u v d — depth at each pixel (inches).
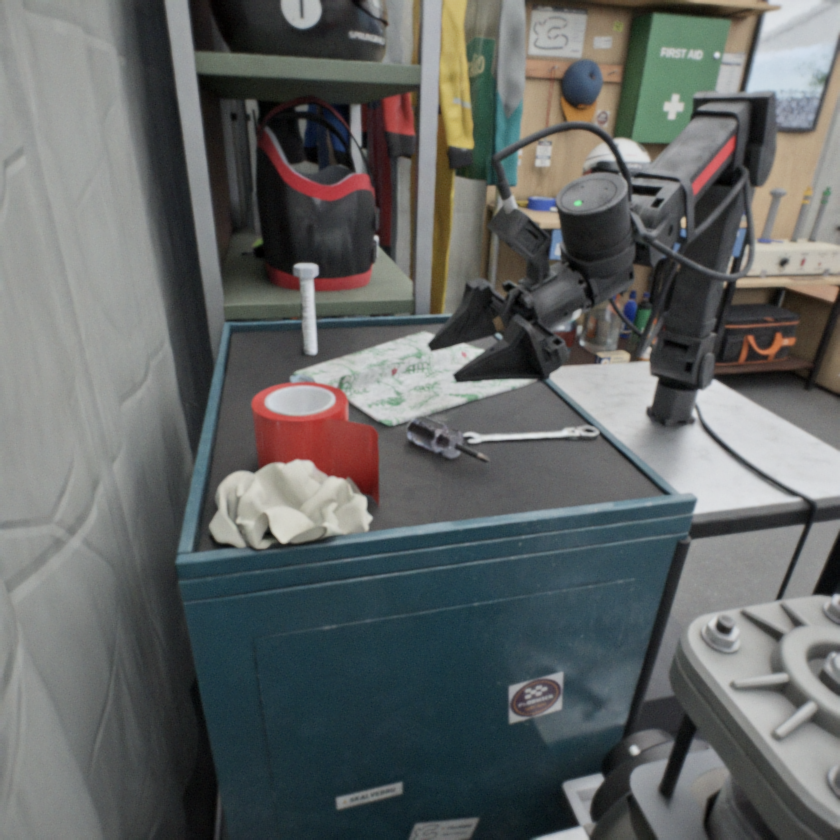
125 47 35.46
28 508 17.65
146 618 28.51
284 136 70.76
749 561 69.21
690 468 30.14
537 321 21.51
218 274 40.01
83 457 22.11
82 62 25.57
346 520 19.38
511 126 75.72
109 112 29.88
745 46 100.65
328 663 20.37
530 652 22.68
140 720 25.63
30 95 19.20
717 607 62.20
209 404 27.00
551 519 19.94
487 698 23.30
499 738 24.66
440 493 22.00
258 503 18.81
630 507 20.61
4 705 14.18
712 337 32.26
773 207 106.43
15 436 16.91
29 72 19.30
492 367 21.30
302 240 43.11
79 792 18.72
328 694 21.05
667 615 23.48
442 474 23.22
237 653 19.25
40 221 19.52
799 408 109.89
